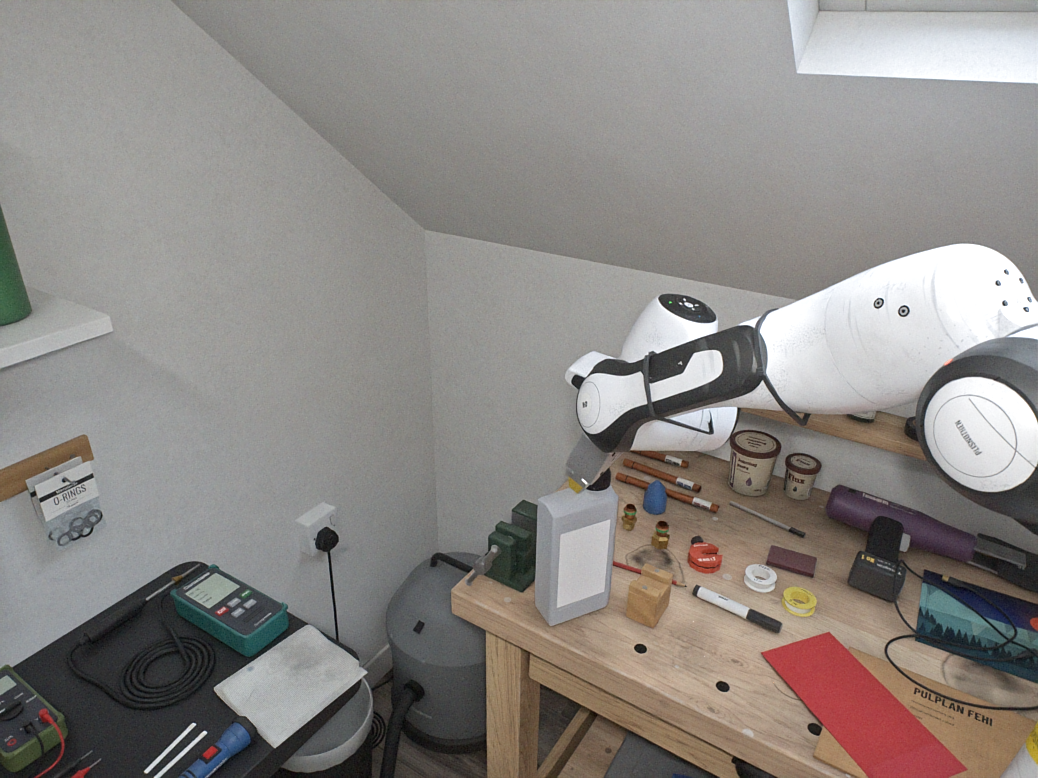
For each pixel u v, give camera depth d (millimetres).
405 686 1730
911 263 527
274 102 1293
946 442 437
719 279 1349
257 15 1043
